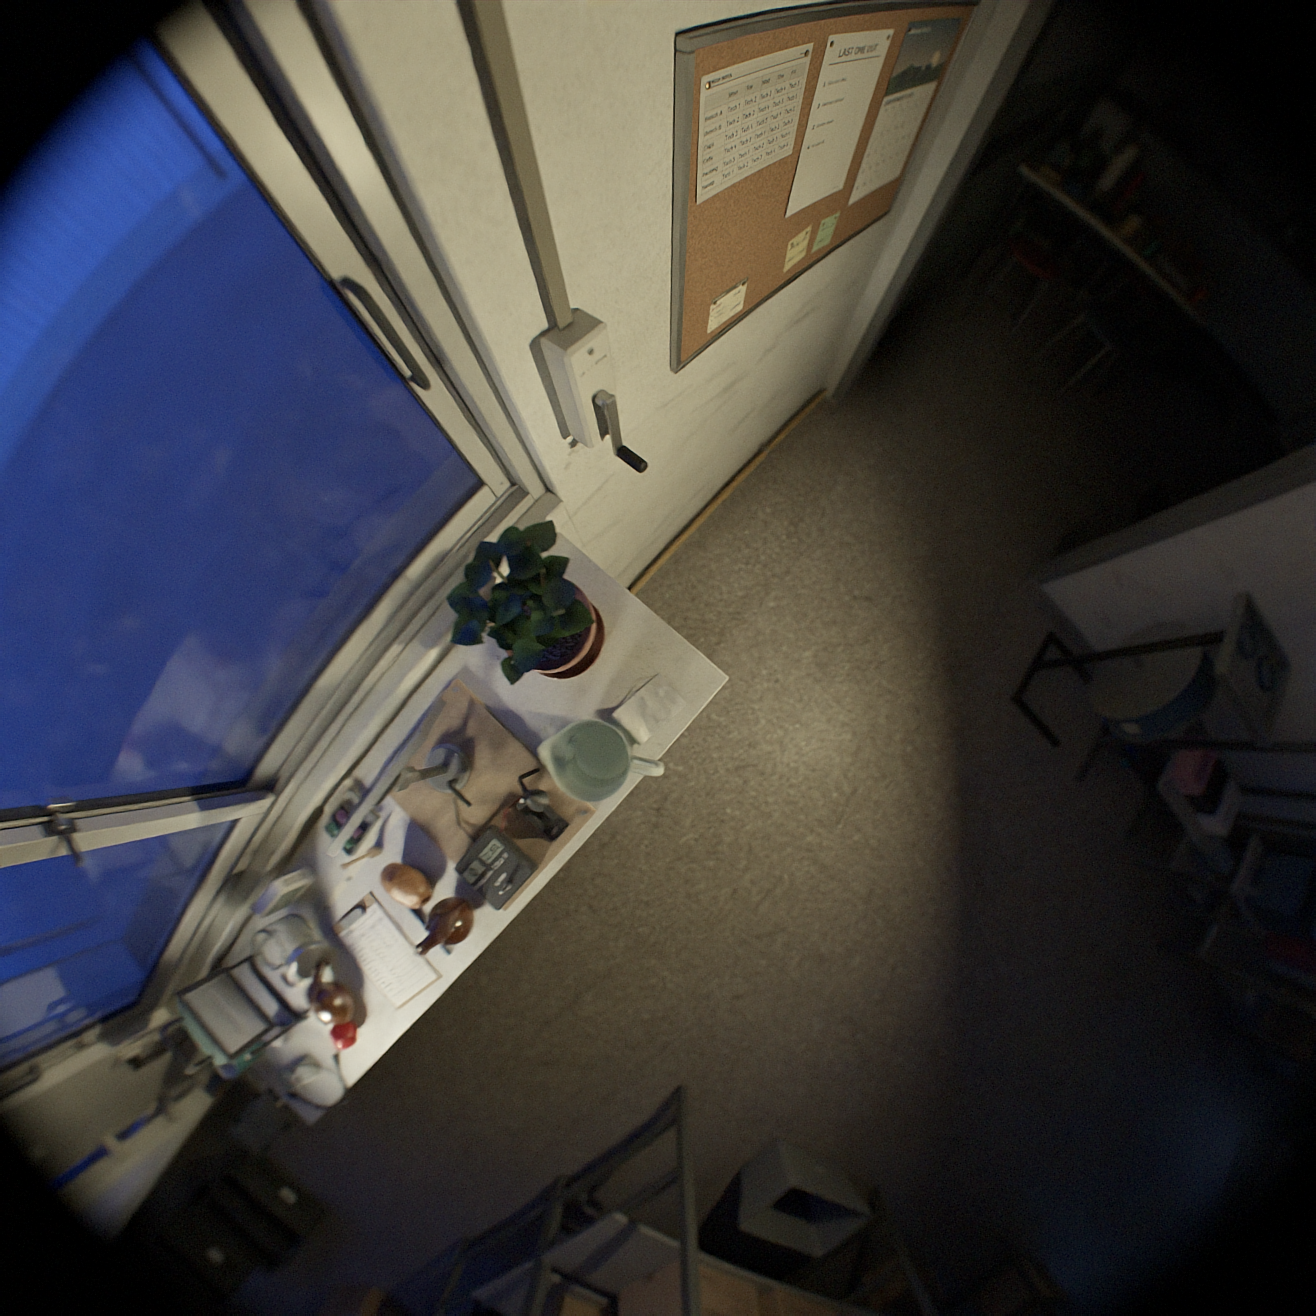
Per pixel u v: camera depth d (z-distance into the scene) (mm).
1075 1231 1220
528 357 461
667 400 811
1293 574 691
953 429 1794
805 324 1036
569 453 690
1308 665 762
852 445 1771
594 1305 905
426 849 744
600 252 408
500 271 341
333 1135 1355
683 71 256
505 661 565
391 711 785
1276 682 782
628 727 764
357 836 724
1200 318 1118
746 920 1538
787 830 1581
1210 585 954
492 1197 1337
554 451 652
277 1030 651
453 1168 1357
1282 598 754
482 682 782
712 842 1575
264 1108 1321
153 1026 570
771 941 1528
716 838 1577
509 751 754
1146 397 1875
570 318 442
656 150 333
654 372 698
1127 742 1433
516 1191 1348
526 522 765
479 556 508
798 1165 1248
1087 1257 1165
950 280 1931
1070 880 1543
